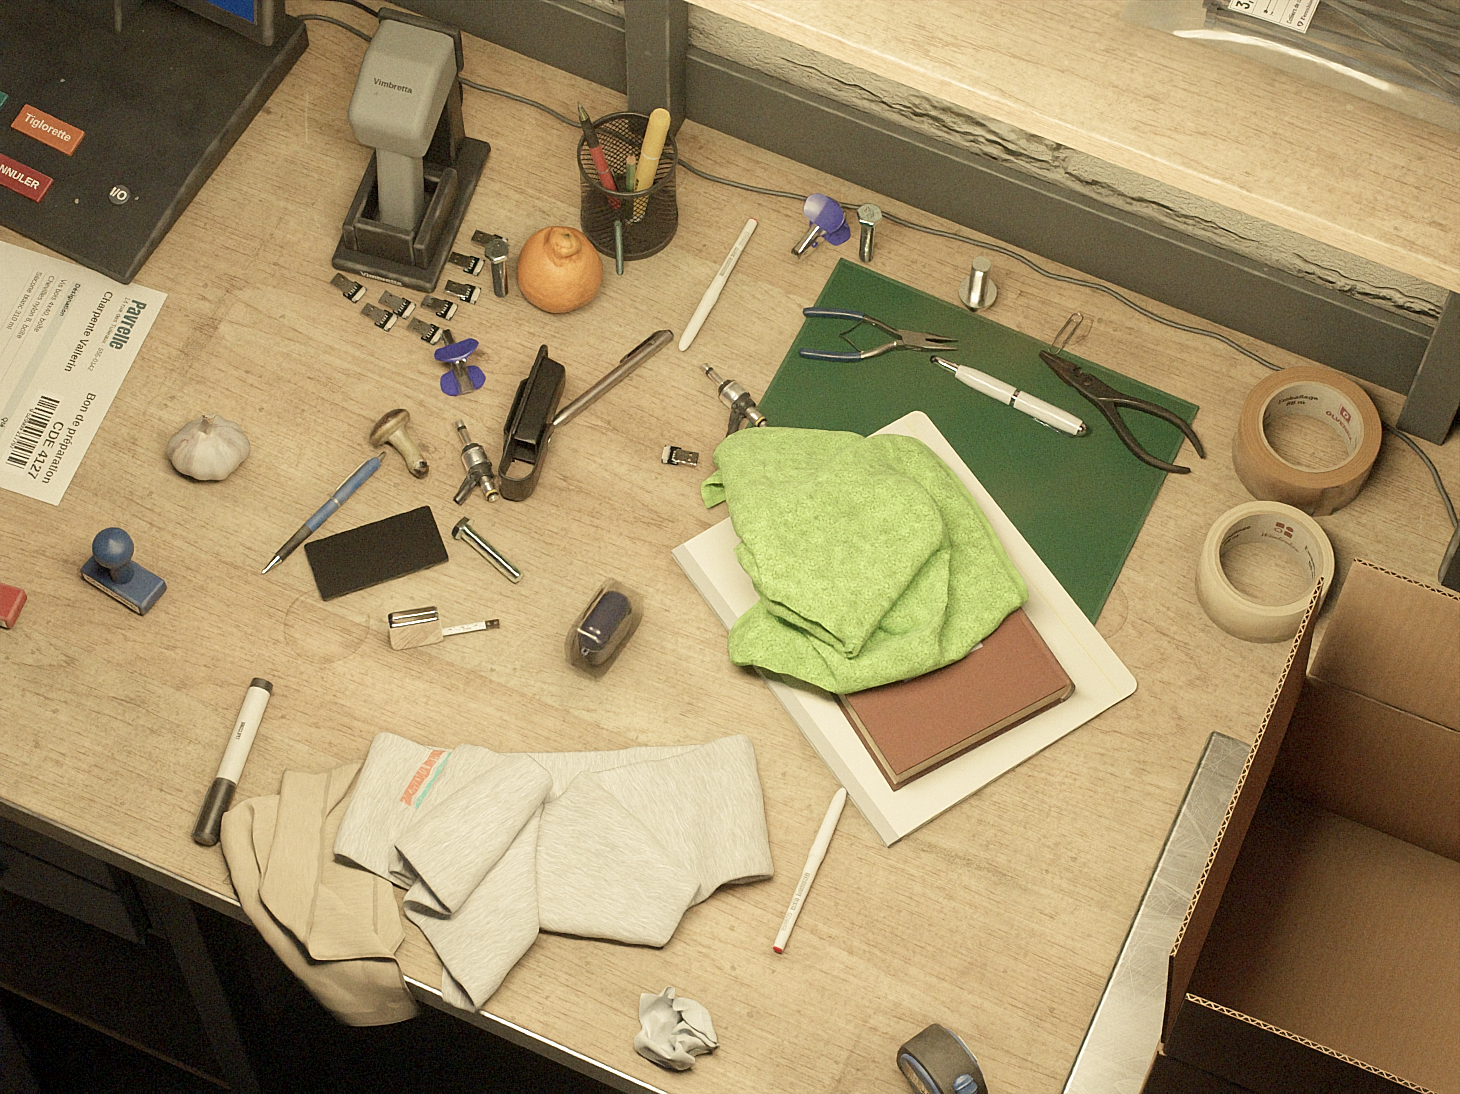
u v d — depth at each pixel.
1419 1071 2.225
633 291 2.591
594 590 2.462
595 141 2.539
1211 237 2.519
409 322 2.573
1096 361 2.568
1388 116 1.925
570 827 2.353
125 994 3.089
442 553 2.467
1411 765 2.203
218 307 2.576
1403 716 2.150
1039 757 2.403
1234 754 2.340
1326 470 2.470
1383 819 2.290
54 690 2.414
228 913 2.364
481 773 2.371
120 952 3.109
